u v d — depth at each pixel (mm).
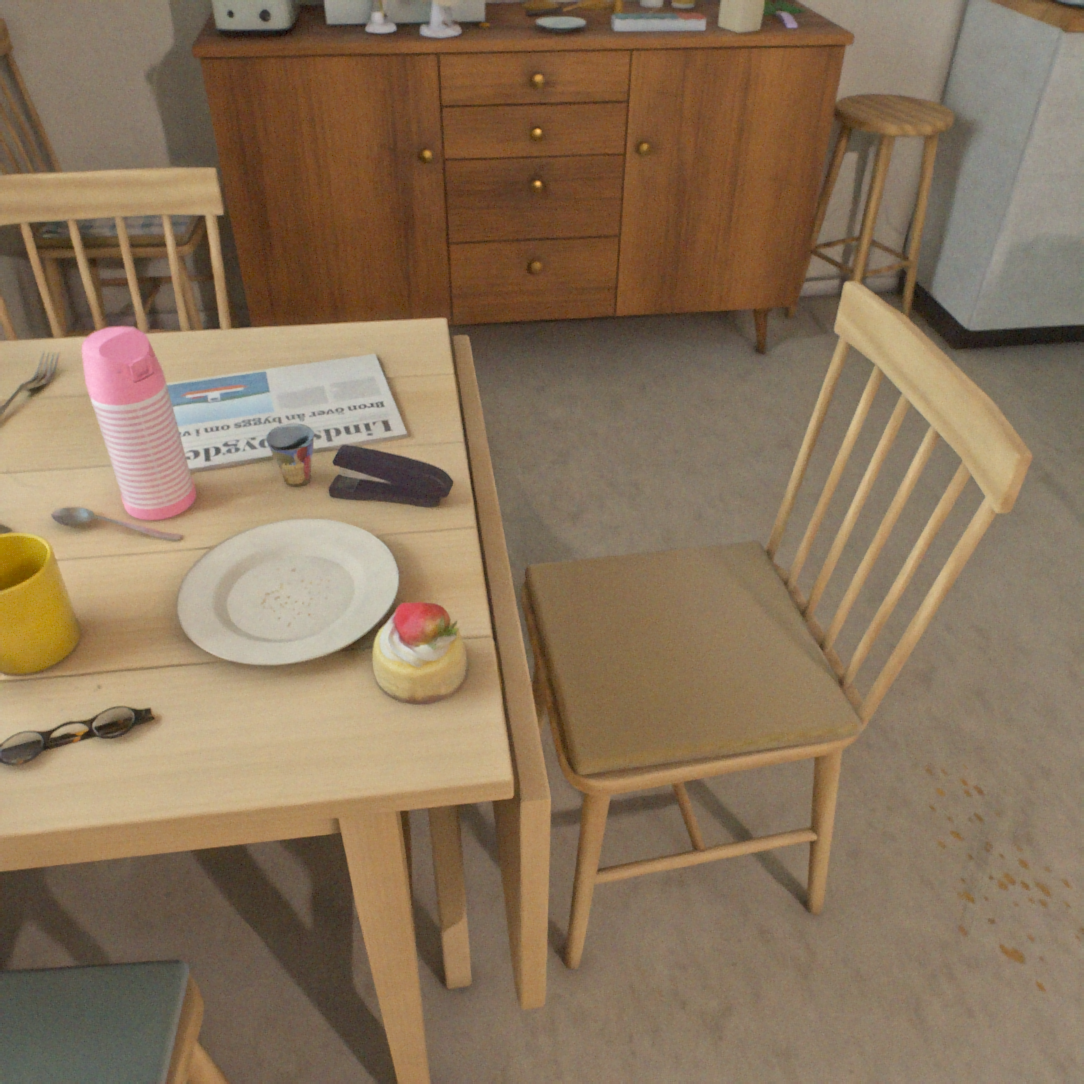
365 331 1326
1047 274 2691
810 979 1388
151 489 970
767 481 2344
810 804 1620
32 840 712
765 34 2243
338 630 853
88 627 872
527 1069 1288
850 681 1244
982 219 2669
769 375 2747
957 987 1382
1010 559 2126
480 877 1507
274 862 1523
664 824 1586
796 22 2350
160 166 2637
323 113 2212
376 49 2137
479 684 825
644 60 2239
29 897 1471
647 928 1445
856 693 1245
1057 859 1545
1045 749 1717
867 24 2668
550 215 2436
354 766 757
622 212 2458
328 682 825
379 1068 1286
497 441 2465
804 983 1383
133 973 923
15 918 1444
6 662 813
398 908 913
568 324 2977
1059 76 2350
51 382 1208
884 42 2704
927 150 2627
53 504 1014
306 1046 1307
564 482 2329
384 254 2438
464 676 825
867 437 2502
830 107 2367
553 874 1513
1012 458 927
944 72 2780
